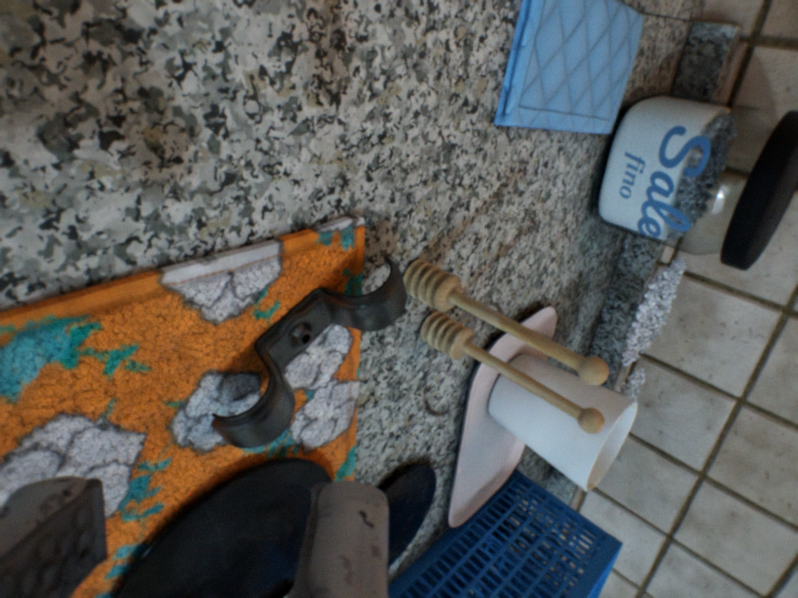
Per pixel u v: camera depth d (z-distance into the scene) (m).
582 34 0.296
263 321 0.210
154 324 0.175
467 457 0.436
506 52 0.264
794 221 0.437
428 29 0.219
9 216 0.136
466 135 0.266
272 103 0.179
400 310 0.227
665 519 0.605
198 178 0.171
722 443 0.535
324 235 0.216
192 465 0.213
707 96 0.437
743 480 0.529
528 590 0.435
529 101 0.284
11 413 0.152
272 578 0.274
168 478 0.206
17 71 0.126
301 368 0.238
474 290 0.337
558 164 0.354
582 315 0.521
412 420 0.345
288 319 0.216
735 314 0.490
